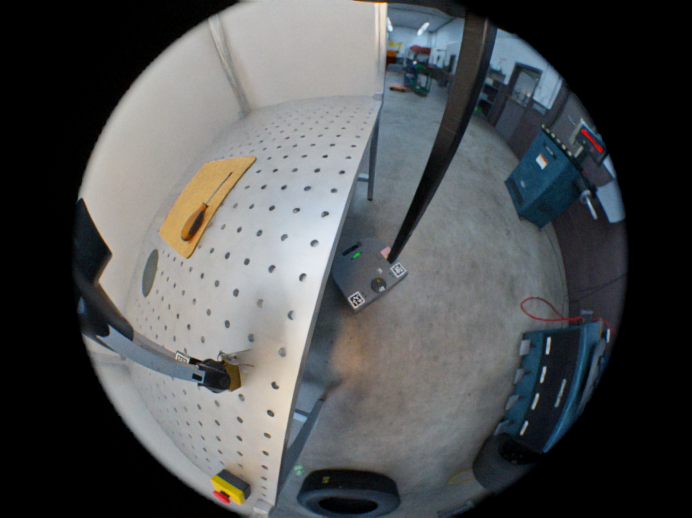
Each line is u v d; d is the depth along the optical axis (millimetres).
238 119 546
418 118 1789
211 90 282
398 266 786
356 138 316
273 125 403
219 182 295
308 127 361
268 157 313
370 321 845
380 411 640
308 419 467
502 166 1380
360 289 755
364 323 843
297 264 207
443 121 175
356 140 312
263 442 109
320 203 243
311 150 305
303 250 214
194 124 324
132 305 184
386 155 1359
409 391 676
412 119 1759
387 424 598
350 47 261
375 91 434
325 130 343
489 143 1628
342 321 853
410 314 844
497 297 821
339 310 876
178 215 275
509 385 551
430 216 1074
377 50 249
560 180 439
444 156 224
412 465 413
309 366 763
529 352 539
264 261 212
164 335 164
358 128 339
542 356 399
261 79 389
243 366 160
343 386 714
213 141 465
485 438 388
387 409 642
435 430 534
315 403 621
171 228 261
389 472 403
